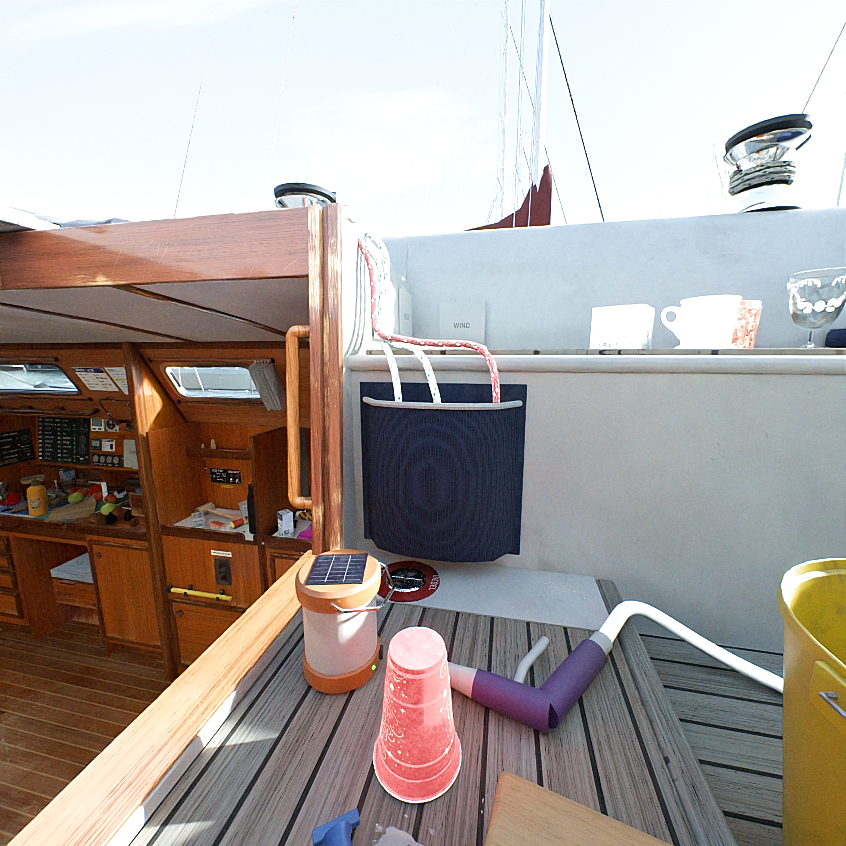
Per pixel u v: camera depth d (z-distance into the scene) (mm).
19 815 1473
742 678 513
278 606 501
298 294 887
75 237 700
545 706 353
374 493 606
